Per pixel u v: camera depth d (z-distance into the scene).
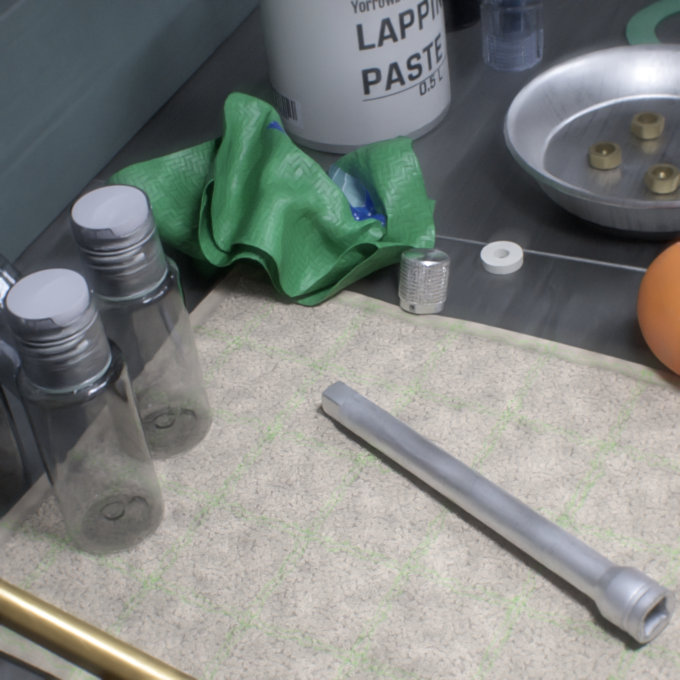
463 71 0.708
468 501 0.464
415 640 0.437
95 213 0.457
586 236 0.593
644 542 0.457
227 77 0.729
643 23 0.721
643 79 0.642
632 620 0.418
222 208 0.568
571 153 0.617
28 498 0.503
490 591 0.448
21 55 0.600
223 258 0.565
